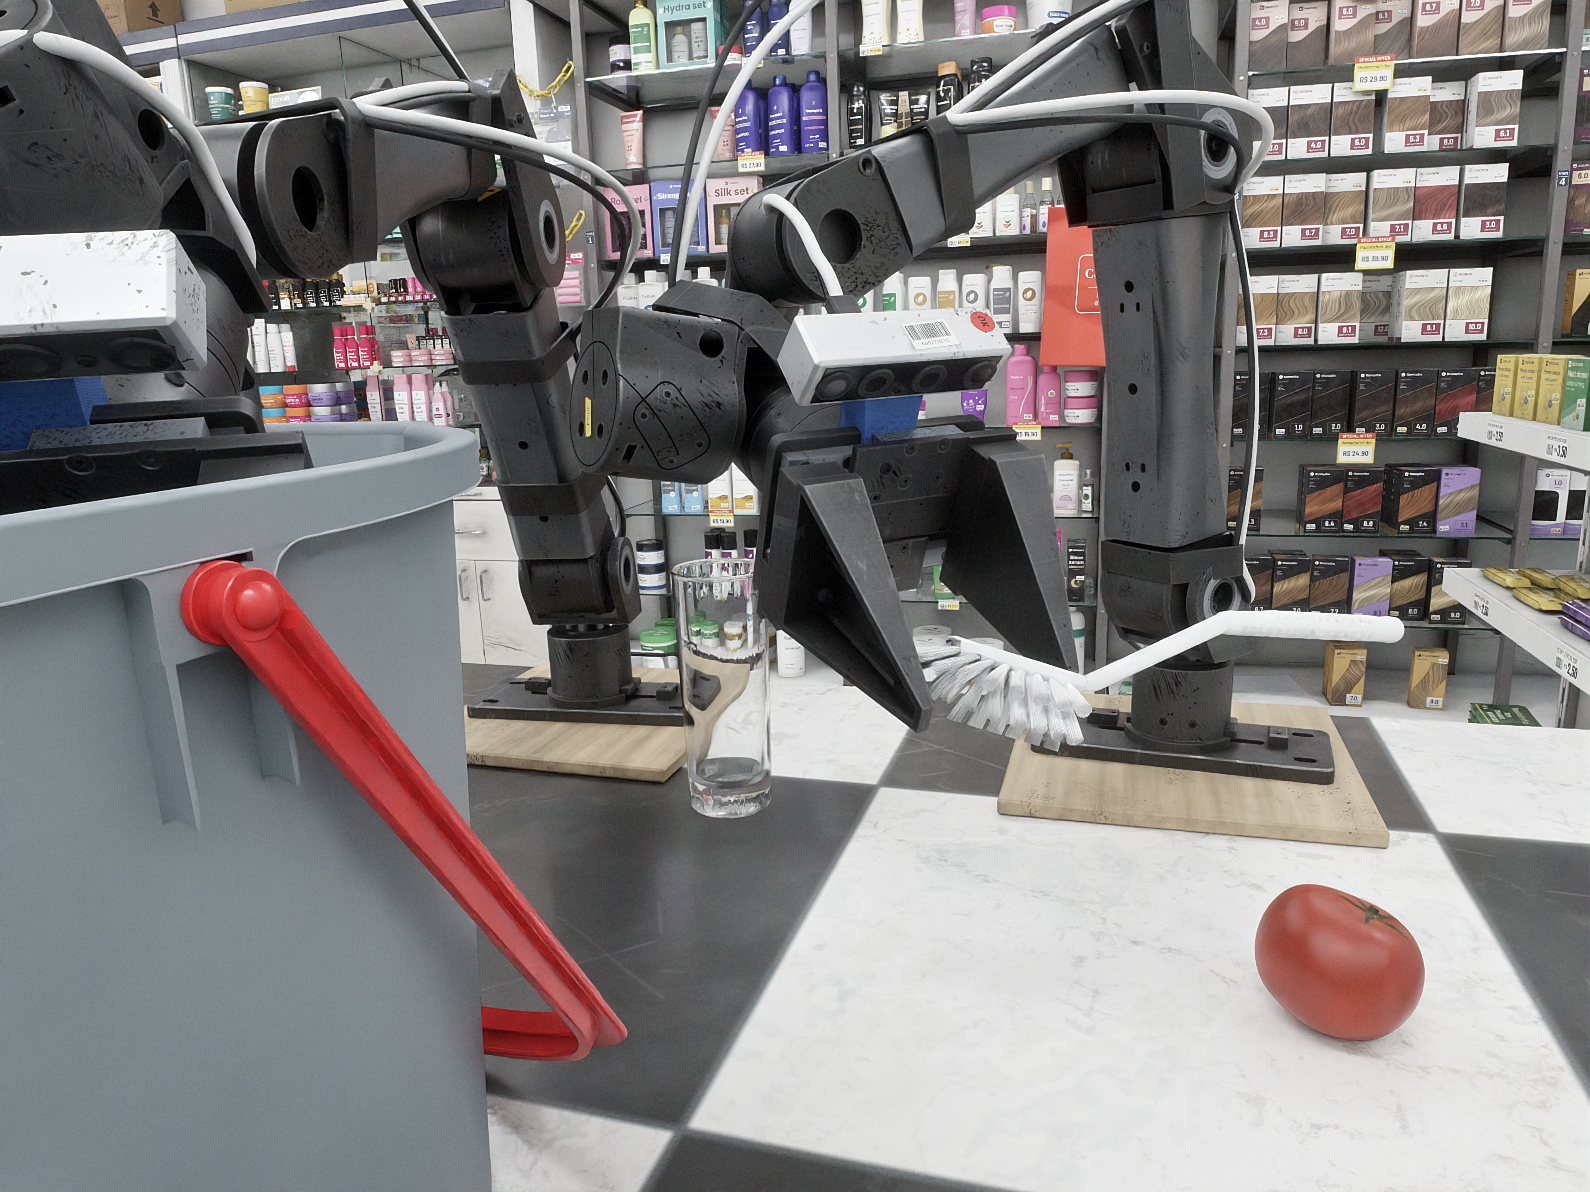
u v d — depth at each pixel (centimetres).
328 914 24.8
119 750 19.6
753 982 48.8
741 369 46.5
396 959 27.4
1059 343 276.3
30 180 26.8
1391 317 266.7
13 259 23.1
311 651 20.7
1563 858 56.9
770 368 48.2
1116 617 69.4
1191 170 56.9
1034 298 283.3
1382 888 54.7
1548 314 245.0
